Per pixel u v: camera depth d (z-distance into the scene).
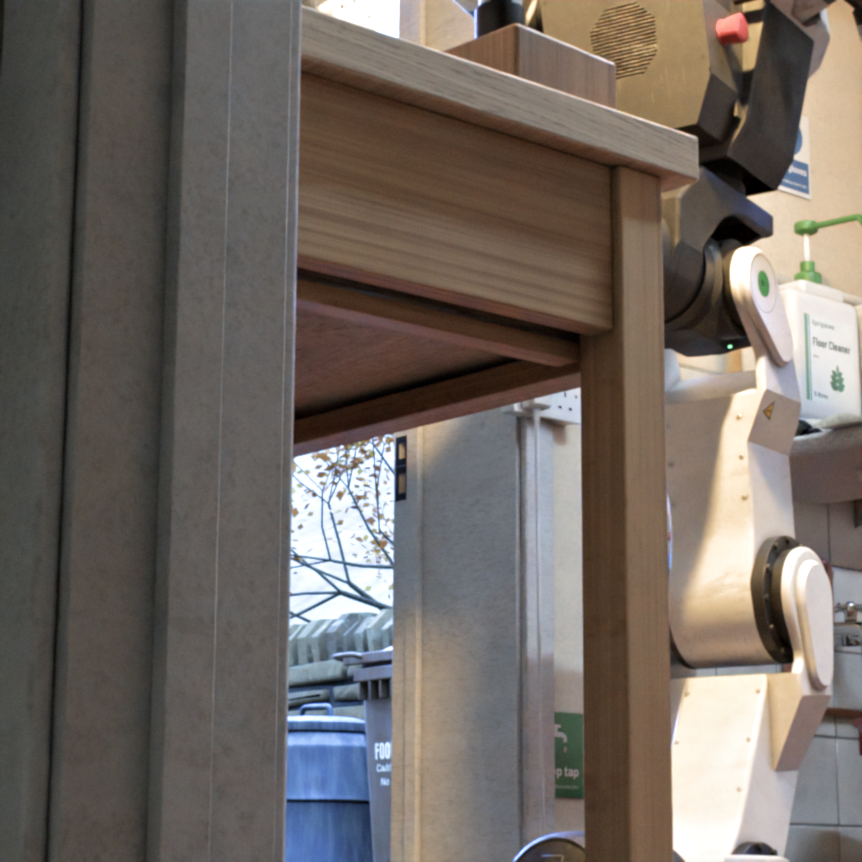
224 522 1.024
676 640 2.321
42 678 0.954
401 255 1.374
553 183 1.479
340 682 7.838
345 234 1.346
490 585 3.262
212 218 1.033
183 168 1.026
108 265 1.003
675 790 2.245
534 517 3.244
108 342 0.996
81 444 0.978
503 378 1.589
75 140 1.012
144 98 1.032
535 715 3.181
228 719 1.007
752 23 2.292
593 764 1.452
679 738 2.284
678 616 2.310
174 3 1.052
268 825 1.013
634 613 1.453
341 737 6.977
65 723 0.949
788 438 2.369
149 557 0.992
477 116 1.424
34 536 0.966
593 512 1.486
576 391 3.316
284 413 1.068
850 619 3.626
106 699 0.965
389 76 1.367
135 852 0.962
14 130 1.036
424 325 1.432
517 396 1.602
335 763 6.918
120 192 1.014
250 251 1.060
